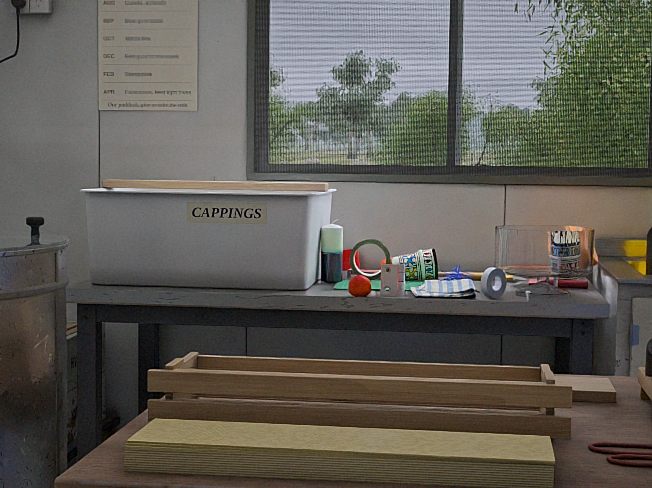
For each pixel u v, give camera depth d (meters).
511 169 3.324
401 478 1.131
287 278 2.880
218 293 2.822
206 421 1.252
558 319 2.757
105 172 3.486
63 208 3.512
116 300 2.857
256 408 1.339
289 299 2.801
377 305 2.774
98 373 2.929
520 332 2.771
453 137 3.337
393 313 2.806
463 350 3.389
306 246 2.876
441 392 1.310
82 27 3.461
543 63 3.289
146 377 3.446
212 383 1.343
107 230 2.924
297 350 3.453
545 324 2.761
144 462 1.159
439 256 3.377
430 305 2.758
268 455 1.144
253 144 3.408
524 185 3.330
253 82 3.393
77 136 3.489
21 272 1.368
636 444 1.281
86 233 3.509
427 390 1.312
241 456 1.147
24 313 1.376
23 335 1.376
